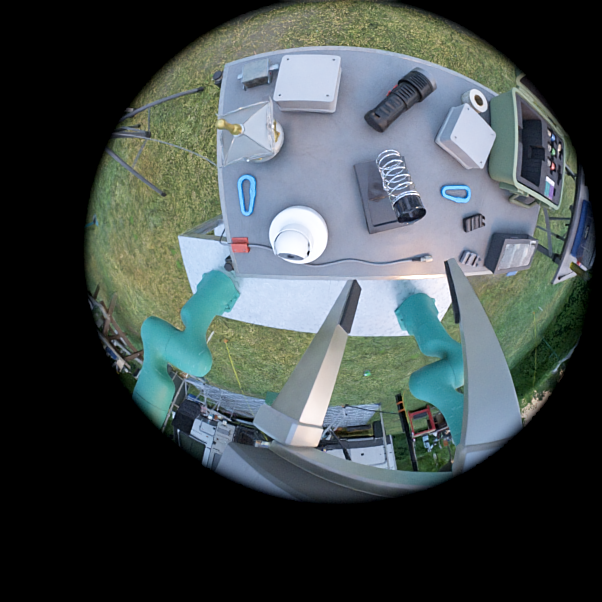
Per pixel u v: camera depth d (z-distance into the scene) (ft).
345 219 1.087
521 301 4.507
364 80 0.722
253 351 4.741
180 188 2.623
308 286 2.046
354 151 0.917
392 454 7.577
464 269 1.283
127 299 4.066
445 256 1.221
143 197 2.544
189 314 1.275
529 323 5.576
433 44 1.520
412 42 1.569
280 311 2.212
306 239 0.890
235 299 2.088
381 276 1.270
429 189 1.013
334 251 1.175
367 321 2.328
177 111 1.881
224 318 4.048
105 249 2.979
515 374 8.035
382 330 2.429
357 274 1.255
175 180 2.534
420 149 0.907
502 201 1.033
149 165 2.254
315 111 0.795
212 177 2.600
